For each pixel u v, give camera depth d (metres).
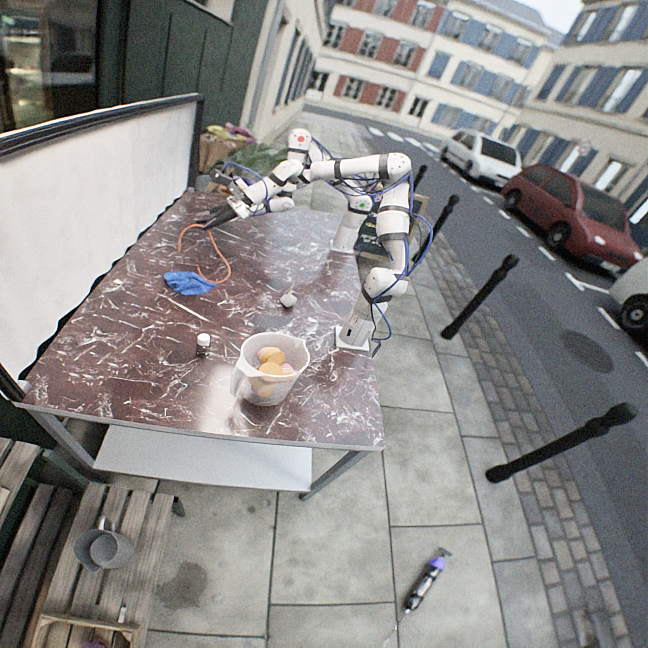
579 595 1.288
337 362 1.072
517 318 3.314
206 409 0.829
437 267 3.724
